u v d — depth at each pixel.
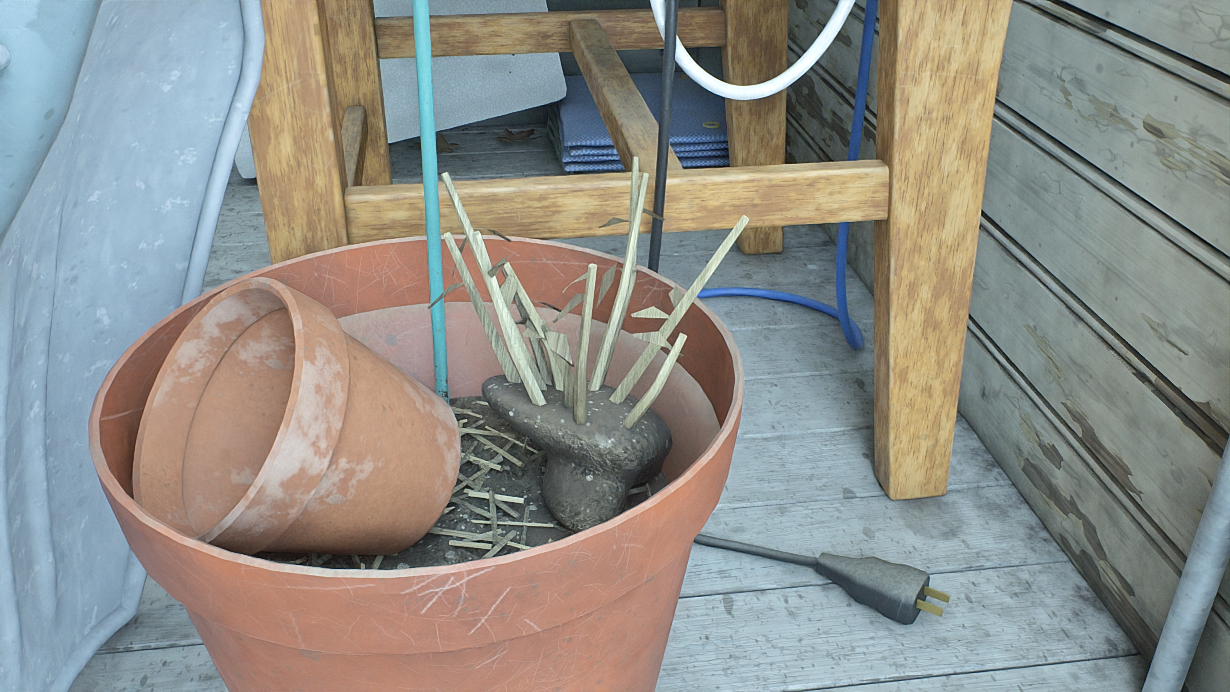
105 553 0.629
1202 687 0.590
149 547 0.390
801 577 0.703
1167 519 0.610
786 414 0.870
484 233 0.629
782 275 1.089
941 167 0.645
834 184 0.648
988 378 0.817
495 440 0.573
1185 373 0.586
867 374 0.925
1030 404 0.757
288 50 0.555
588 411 0.501
